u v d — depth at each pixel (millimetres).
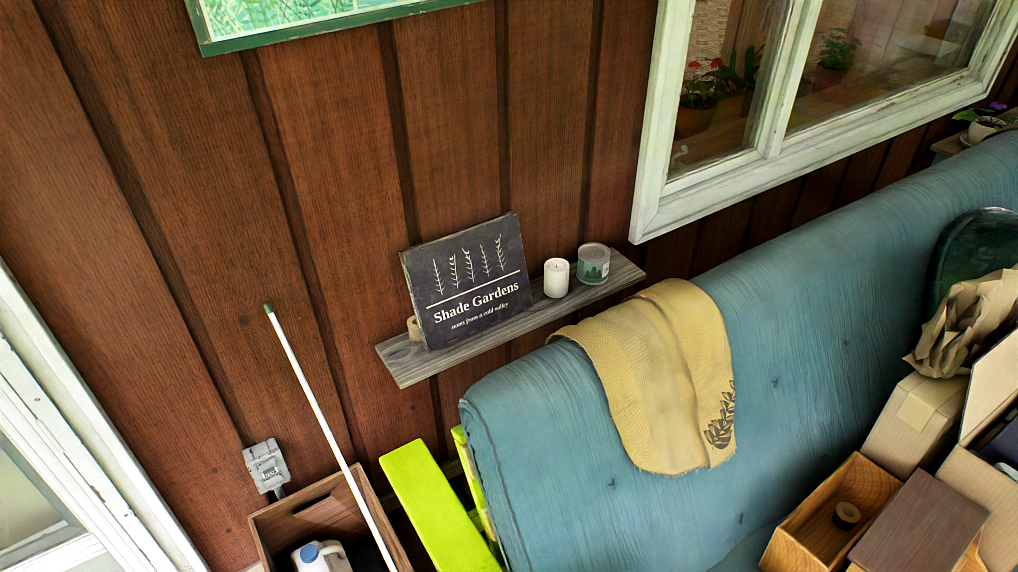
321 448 1525
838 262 1335
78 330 1054
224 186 1051
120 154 951
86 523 1240
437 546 1221
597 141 1449
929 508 1113
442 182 1282
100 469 1184
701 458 1197
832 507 1341
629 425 1114
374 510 1521
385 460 1373
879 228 1398
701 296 1195
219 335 1202
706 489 1224
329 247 1225
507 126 1301
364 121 1120
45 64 836
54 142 890
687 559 1222
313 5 955
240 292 1175
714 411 1185
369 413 1547
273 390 1346
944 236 1461
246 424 1372
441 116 1197
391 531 1396
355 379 1458
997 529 1114
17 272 956
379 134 1149
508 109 1274
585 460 1088
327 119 1082
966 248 1417
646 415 1125
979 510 1108
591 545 1117
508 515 1081
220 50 919
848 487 1331
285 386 1358
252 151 1044
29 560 1221
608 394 1086
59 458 1130
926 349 1161
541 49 1233
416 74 1123
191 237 1069
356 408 1513
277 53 981
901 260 1423
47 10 815
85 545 1269
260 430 1389
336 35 1013
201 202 1045
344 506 1587
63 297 1012
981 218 1472
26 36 810
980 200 1538
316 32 976
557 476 1066
